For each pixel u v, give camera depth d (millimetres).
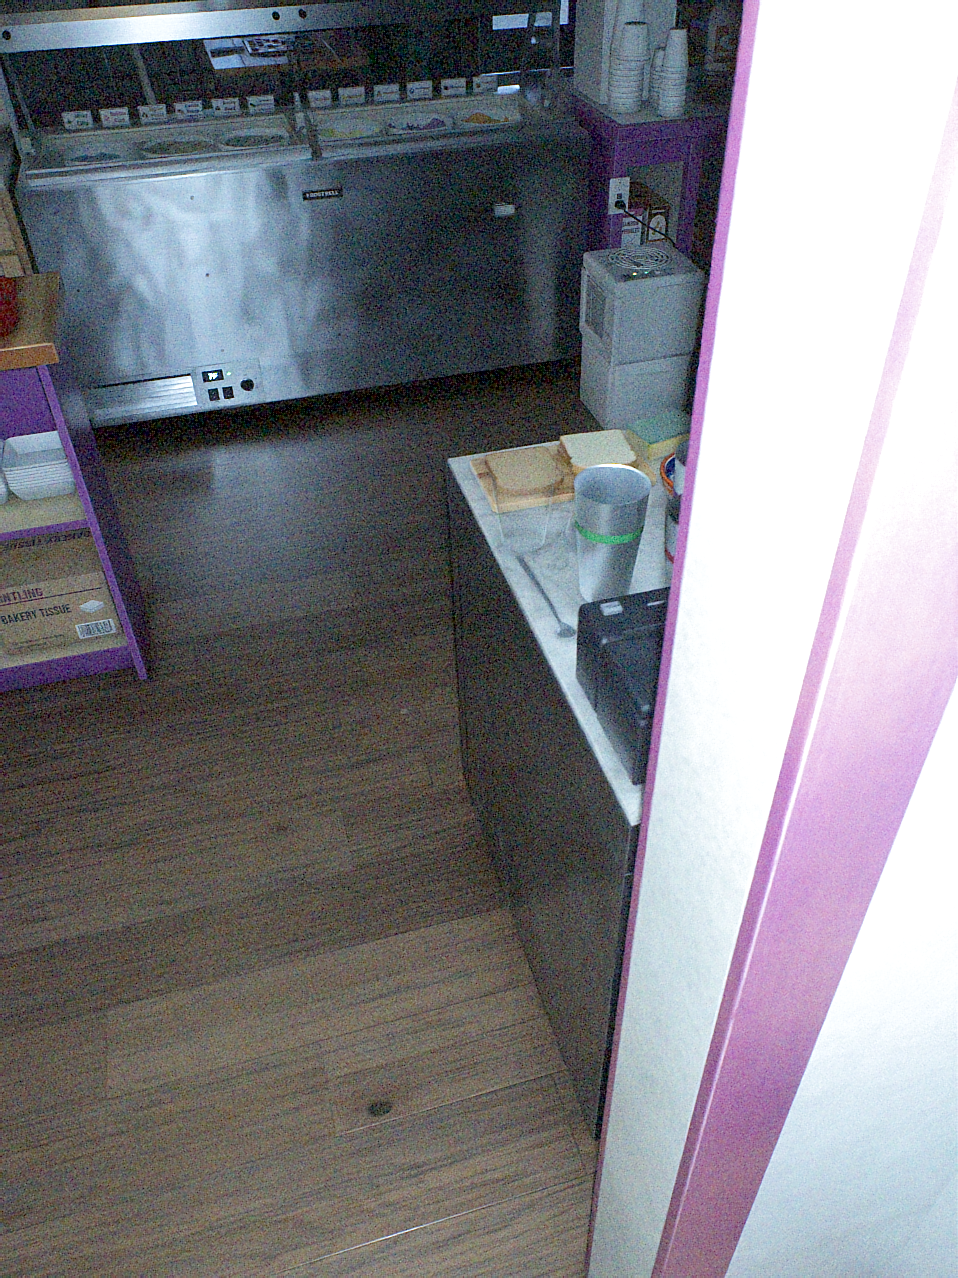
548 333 3742
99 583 2463
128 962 1987
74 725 2496
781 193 466
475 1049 1835
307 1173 1677
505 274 3553
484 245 3467
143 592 2905
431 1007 1900
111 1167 1691
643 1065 990
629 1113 1081
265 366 3521
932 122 365
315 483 3341
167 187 3081
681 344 3397
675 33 3173
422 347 3638
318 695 2560
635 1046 1005
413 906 2072
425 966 1966
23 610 2451
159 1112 1759
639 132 3241
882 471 436
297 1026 1876
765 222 484
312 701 2543
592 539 1280
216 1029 1875
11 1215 1637
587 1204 1631
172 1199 1650
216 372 3482
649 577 1403
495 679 1620
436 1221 1616
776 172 467
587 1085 1545
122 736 2463
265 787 2327
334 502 3250
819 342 460
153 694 2576
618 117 3320
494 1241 1592
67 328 3259
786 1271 1286
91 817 2270
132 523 3181
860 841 627
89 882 2135
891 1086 968
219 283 3302
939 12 351
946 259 377
